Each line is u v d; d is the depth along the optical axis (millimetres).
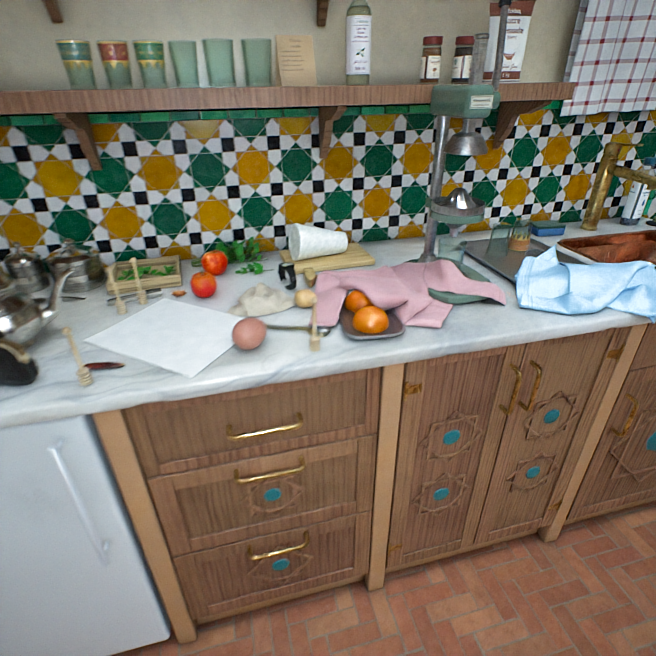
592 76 1208
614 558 1378
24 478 786
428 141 1239
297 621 1228
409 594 1289
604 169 1330
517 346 937
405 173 1268
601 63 1192
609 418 1163
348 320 905
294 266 1130
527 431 1105
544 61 1219
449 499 1168
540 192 1416
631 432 1228
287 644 1178
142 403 727
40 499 818
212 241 1224
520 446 1131
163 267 1164
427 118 1207
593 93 1228
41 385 726
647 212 1564
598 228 1441
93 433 798
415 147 1238
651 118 1384
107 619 1045
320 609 1255
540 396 1050
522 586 1306
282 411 868
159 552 974
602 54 1182
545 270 1068
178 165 1106
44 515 839
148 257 1200
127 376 745
